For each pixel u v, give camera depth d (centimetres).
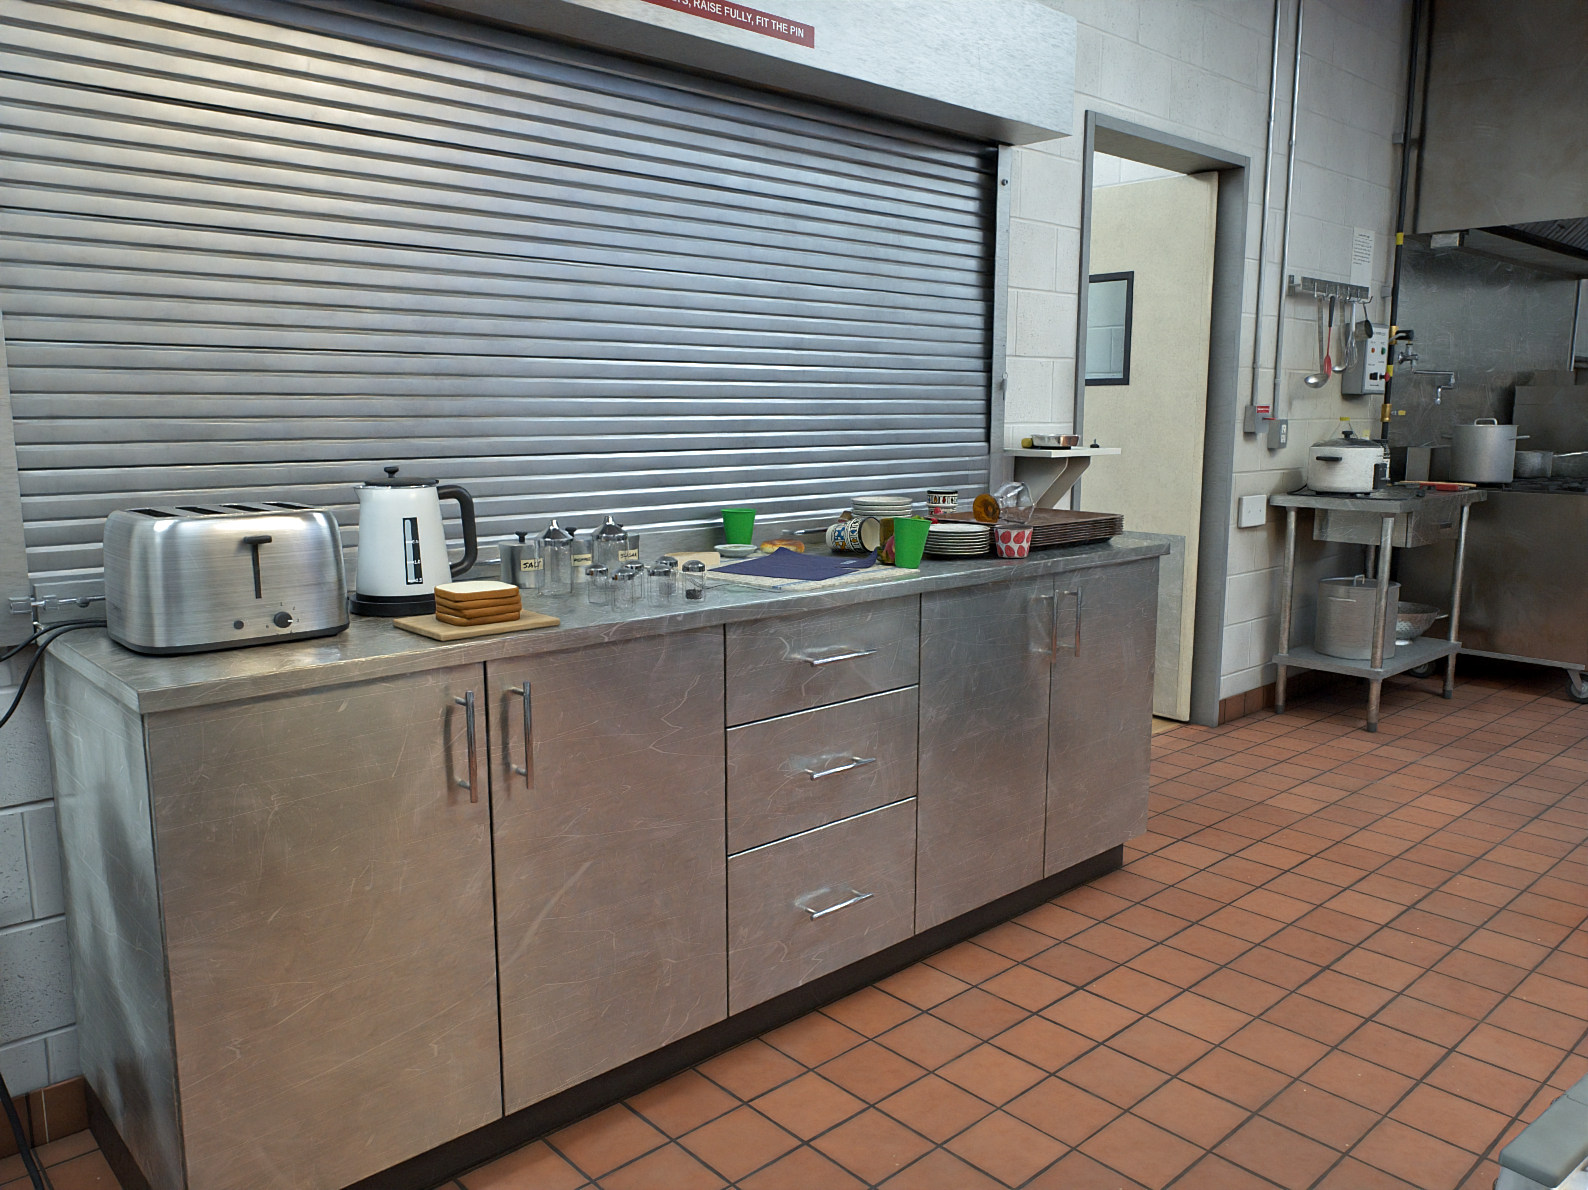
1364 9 487.1
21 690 176.5
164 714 150.3
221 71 201.6
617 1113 212.1
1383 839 347.3
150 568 162.0
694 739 209.5
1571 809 373.6
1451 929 287.5
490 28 233.0
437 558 200.9
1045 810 287.0
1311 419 497.5
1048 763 285.0
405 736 172.6
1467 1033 239.8
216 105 201.8
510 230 240.0
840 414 306.7
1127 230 466.6
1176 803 378.5
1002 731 270.7
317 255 214.2
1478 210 506.5
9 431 183.7
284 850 162.5
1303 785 396.8
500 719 182.9
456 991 183.1
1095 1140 204.6
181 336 200.7
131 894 164.2
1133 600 302.0
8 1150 199.1
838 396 305.1
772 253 286.9
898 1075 224.3
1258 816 366.6
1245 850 338.5
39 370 187.2
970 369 340.4
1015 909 294.8
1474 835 350.7
